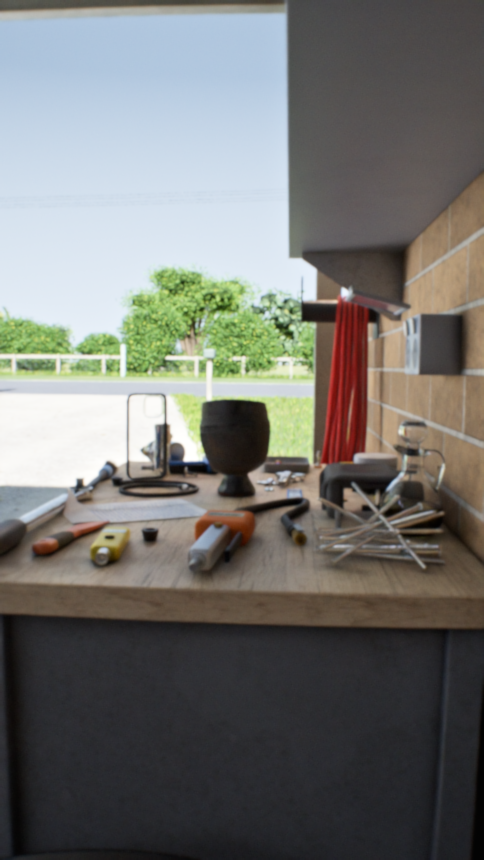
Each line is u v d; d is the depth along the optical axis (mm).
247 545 917
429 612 723
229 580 765
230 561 840
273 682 775
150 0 2502
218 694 780
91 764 793
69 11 2536
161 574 782
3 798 783
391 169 886
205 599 733
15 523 880
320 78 605
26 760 797
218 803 790
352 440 1895
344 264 1553
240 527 902
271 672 775
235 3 2488
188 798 791
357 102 660
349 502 1221
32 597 742
